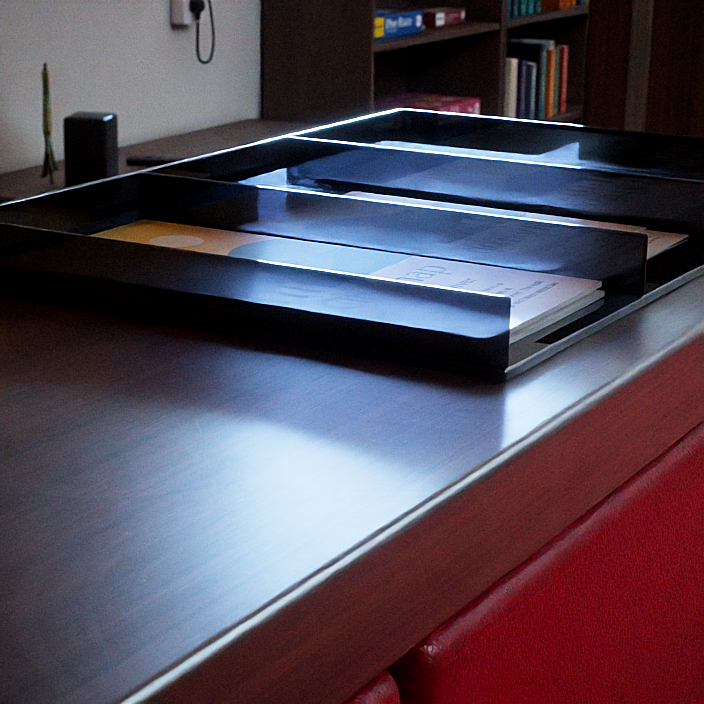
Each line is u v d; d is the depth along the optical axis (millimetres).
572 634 688
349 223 806
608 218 830
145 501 482
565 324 666
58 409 558
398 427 546
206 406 563
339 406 565
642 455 628
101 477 500
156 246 742
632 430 615
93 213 3593
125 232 767
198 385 585
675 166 2565
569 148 3316
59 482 495
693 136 2543
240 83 4742
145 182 3869
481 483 510
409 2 5419
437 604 496
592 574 698
